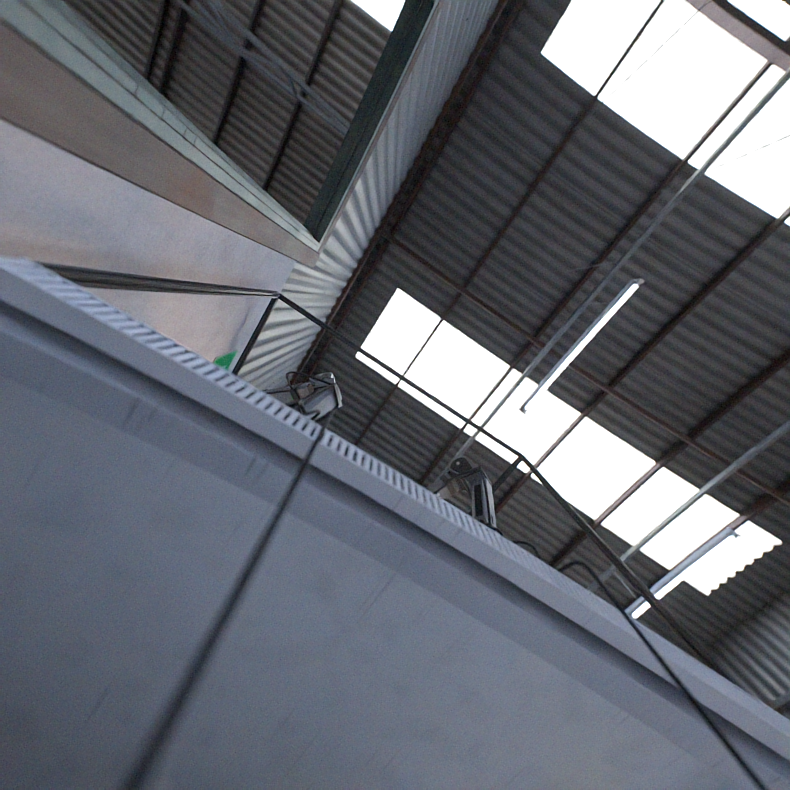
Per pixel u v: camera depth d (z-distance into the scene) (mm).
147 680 517
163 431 353
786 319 3673
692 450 4040
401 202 3755
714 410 3919
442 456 4291
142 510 435
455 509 461
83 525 439
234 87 5109
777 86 2512
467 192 3670
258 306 1310
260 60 4656
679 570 3264
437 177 3649
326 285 2825
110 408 345
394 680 528
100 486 423
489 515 667
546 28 3340
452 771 581
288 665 517
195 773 573
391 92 1425
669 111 3375
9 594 467
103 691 520
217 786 583
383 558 406
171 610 483
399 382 4121
